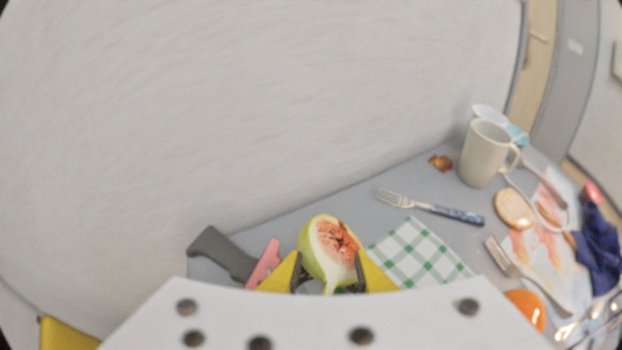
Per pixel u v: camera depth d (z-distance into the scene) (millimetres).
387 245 242
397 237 248
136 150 165
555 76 708
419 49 234
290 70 193
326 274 105
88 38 80
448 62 268
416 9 194
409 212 275
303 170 278
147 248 237
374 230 263
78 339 116
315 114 235
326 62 202
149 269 262
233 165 229
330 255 117
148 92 143
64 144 110
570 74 559
